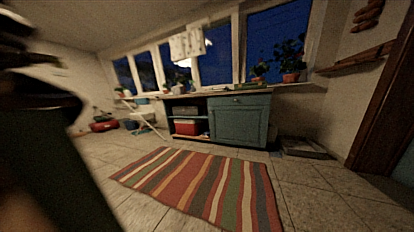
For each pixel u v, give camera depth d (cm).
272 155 103.3
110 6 116.7
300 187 66.7
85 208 28.8
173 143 144.8
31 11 117.6
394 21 58.5
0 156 18.5
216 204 58.4
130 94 219.7
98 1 110.3
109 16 130.0
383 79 61.0
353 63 66.8
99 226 31.7
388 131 64.3
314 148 104.9
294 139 128.4
